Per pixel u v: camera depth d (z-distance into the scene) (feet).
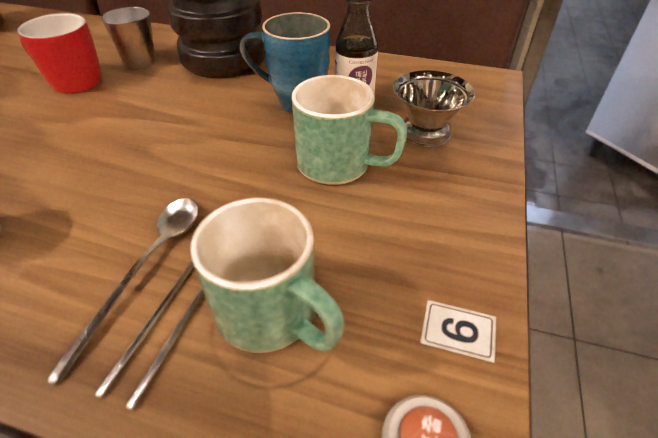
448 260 1.409
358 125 1.500
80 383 1.120
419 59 2.434
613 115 5.178
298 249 1.215
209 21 2.059
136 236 1.483
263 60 2.425
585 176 5.406
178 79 2.269
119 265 1.394
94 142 1.871
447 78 1.865
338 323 0.977
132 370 1.144
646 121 4.882
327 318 0.957
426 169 1.741
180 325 1.220
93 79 2.186
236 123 1.976
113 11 2.286
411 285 1.338
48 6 4.263
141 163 1.768
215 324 1.174
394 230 1.503
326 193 1.639
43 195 1.630
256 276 1.328
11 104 2.092
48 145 1.855
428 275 1.366
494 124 1.971
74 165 1.758
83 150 1.830
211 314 1.155
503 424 1.048
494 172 1.727
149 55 2.334
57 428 1.042
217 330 1.196
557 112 6.457
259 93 2.167
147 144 1.861
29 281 1.349
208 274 0.976
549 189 5.232
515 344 1.198
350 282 1.346
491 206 1.589
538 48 3.538
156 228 1.510
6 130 1.936
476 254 1.427
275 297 1.002
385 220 1.538
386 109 2.061
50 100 2.119
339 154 1.555
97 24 2.787
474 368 1.149
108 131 1.930
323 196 1.627
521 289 1.328
